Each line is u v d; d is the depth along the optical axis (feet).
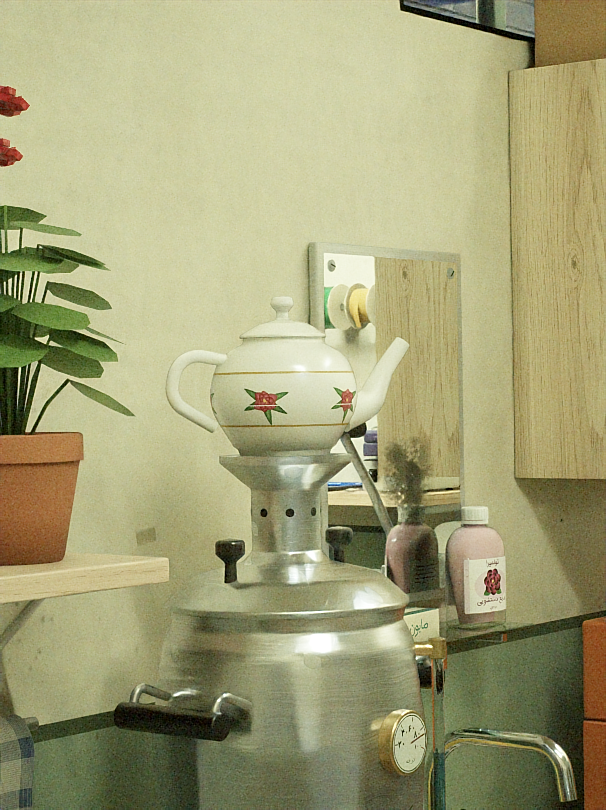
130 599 6.050
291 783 5.304
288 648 5.341
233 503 6.450
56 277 5.810
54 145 5.810
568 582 8.179
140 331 6.100
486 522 7.234
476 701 7.607
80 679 5.872
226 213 6.438
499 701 7.740
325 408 5.522
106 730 5.959
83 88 5.910
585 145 7.623
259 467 5.532
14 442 4.897
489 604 7.189
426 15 7.384
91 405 5.923
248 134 6.533
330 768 5.322
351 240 6.988
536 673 7.966
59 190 5.824
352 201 6.996
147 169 6.134
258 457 5.525
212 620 5.419
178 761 5.455
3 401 5.036
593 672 7.635
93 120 5.943
